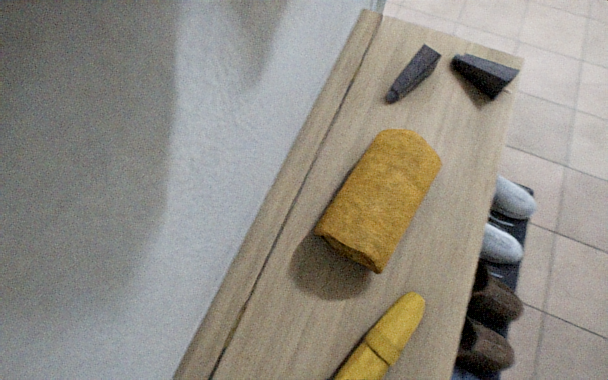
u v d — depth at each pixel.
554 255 0.926
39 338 0.178
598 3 1.303
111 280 0.220
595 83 1.154
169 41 0.184
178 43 0.192
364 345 0.411
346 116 0.577
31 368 0.181
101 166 0.173
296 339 0.442
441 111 0.581
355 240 0.398
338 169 0.538
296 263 0.481
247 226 0.491
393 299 0.462
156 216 0.242
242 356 0.434
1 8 0.106
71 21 0.129
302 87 0.481
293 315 0.454
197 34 0.205
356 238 0.398
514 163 1.035
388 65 0.620
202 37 0.211
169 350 0.379
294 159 0.545
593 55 1.202
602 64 1.186
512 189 0.900
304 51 0.424
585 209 0.977
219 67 0.245
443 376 0.426
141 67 0.172
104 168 0.175
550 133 1.077
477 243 0.492
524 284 0.896
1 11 0.106
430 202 0.517
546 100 1.128
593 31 1.247
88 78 0.145
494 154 0.549
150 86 0.184
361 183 0.435
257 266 0.479
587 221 0.963
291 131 0.520
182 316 0.376
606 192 0.998
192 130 0.243
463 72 0.605
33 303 0.165
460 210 0.512
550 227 0.956
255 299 0.462
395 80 0.574
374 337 0.406
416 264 0.480
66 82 0.137
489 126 0.570
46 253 0.161
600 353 0.832
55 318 0.184
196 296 0.395
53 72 0.130
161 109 0.201
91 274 0.198
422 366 0.430
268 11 0.285
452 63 0.623
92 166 0.167
